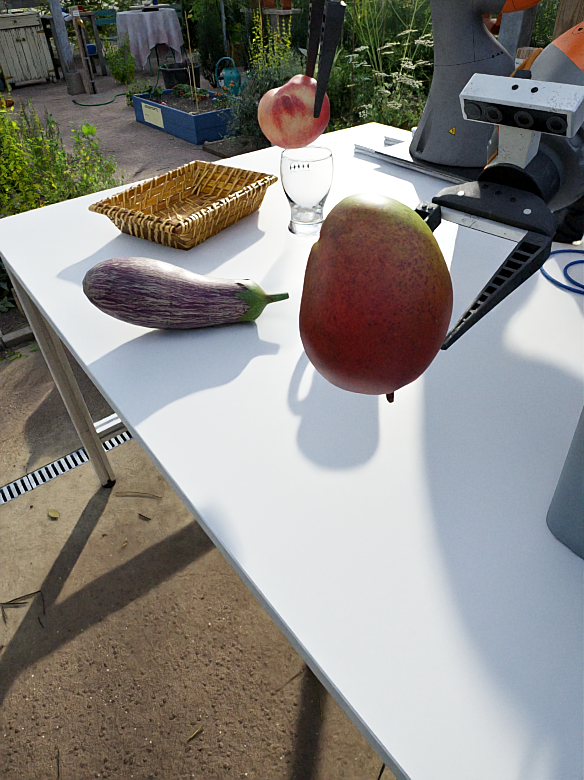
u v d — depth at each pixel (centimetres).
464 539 42.4
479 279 75.6
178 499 146.8
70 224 96.2
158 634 117.1
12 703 105.9
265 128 64.1
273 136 64.1
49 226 95.9
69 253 86.4
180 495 48.4
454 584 39.4
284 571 40.7
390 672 34.6
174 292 61.8
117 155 411.5
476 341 63.7
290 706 104.8
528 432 51.5
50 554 133.9
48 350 115.6
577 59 40.7
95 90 623.1
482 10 95.2
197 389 58.1
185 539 136.6
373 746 32.8
